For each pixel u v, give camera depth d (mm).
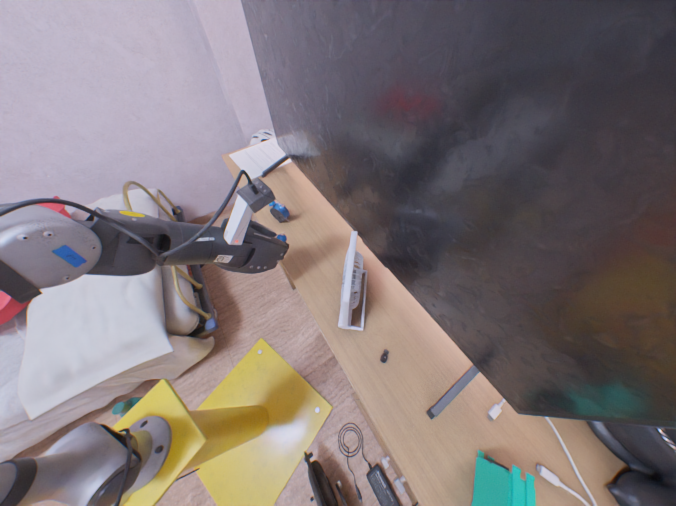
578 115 153
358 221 538
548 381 276
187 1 912
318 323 505
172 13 916
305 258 611
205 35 915
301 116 543
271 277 1387
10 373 700
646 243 153
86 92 931
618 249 167
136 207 988
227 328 1203
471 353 388
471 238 277
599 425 377
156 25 914
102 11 822
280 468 868
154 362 876
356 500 825
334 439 928
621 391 210
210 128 1270
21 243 178
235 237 351
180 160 1296
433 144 262
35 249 185
